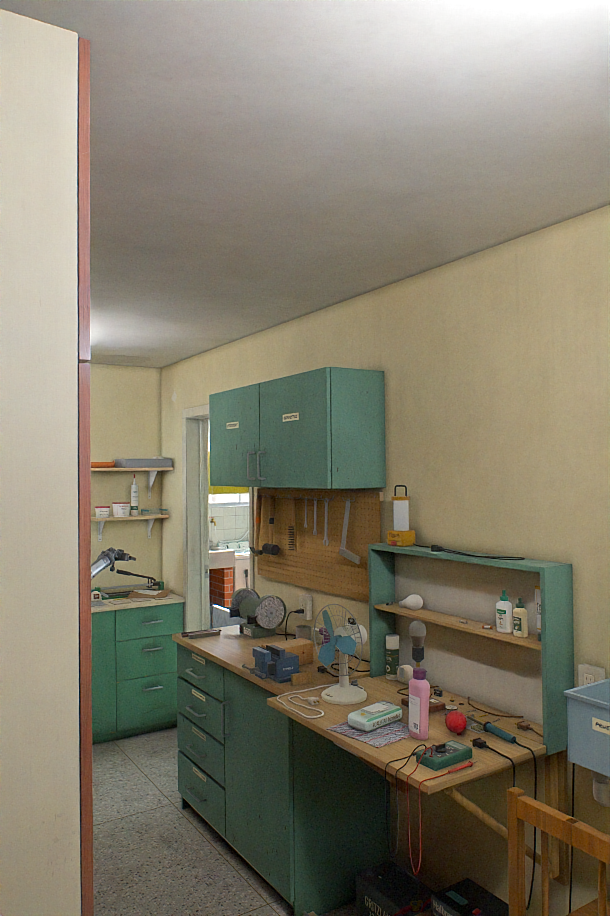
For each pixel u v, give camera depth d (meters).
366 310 2.988
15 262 0.913
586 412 2.077
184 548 4.634
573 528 2.114
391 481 2.843
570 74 1.344
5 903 0.885
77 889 0.933
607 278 2.019
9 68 0.915
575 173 1.798
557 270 2.166
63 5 1.128
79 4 1.127
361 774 2.764
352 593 3.029
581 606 2.089
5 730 0.891
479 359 2.440
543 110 1.480
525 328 2.270
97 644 4.319
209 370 4.338
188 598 4.604
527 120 1.522
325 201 1.970
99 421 4.798
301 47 1.251
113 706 4.361
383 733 2.145
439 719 2.261
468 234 2.258
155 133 1.562
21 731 0.901
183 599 4.615
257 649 2.694
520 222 2.153
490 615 2.379
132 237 2.250
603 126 1.551
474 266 2.461
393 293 2.837
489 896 2.219
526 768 2.259
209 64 1.300
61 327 0.942
